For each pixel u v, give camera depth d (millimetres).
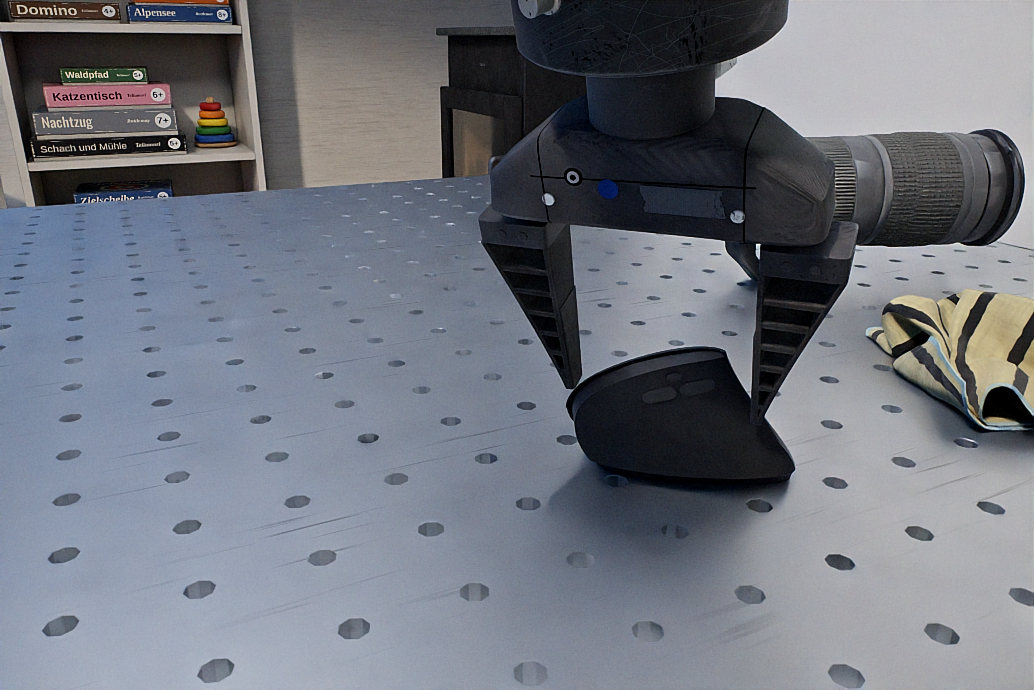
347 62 2555
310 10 2459
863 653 305
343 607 328
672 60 263
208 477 423
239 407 504
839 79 1098
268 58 2451
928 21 969
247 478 423
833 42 1097
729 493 412
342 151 2638
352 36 2536
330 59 2530
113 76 2070
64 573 347
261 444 458
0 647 305
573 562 366
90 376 548
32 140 1994
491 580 345
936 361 512
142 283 754
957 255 875
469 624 319
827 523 387
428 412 499
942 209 711
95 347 599
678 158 310
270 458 449
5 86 1905
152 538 372
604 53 266
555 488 416
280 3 2416
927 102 986
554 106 1950
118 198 2155
